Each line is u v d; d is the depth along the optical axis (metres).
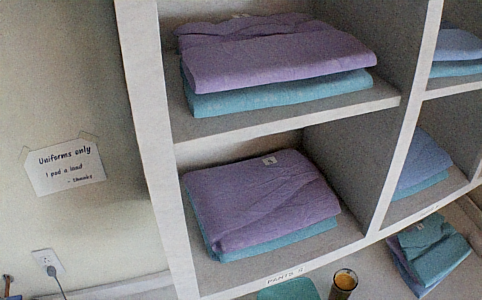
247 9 0.633
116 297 0.985
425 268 0.927
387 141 0.552
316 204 0.660
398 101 0.484
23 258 0.786
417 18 0.401
